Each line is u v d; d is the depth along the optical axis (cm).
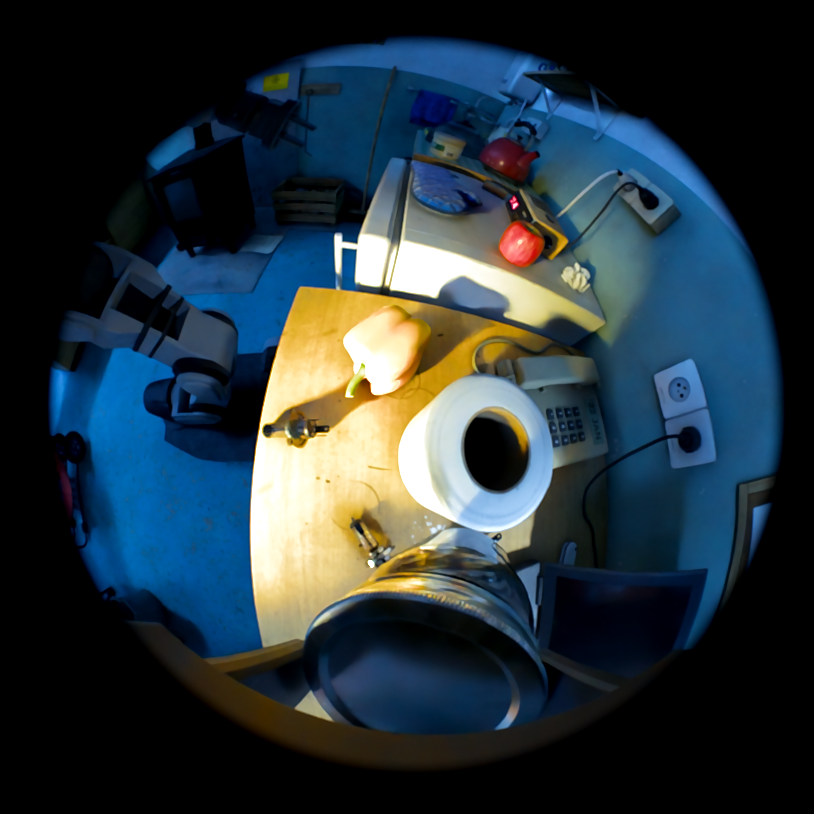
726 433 14.3
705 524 14.7
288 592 19.0
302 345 28.3
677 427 21.8
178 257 92.8
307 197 107.2
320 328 29.7
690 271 18.0
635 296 31.7
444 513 18.0
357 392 28.6
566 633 18.1
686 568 15.0
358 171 113.9
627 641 10.8
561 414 31.8
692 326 20.3
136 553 44.8
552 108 31.8
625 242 30.9
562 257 42.3
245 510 75.8
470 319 37.7
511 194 50.6
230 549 68.0
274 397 25.4
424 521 26.1
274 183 107.1
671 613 8.2
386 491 26.1
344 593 20.9
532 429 21.5
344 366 29.1
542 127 39.8
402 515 25.7
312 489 23.8
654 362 29.0
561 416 31.8
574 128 29.3
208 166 44.8
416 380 31.4
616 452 36.6
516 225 27.4
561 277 37.8
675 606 8.2
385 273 34.2
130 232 57.7
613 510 34.5
